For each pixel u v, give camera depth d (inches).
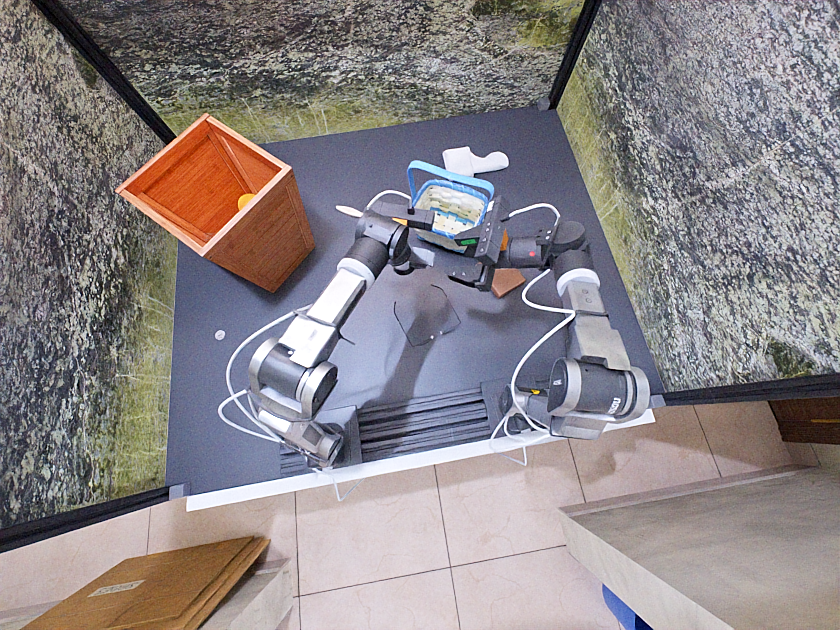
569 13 34.73
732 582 29.87
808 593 26.87
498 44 36.44
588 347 16.16
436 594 53.45
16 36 24.43
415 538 55.81
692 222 27.27
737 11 21.52
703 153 25.37
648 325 34.24
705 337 27.86
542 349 34.72
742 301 24.31
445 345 34.88
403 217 25.51
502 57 37.88
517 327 35.45
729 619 25.53
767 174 21.38
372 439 32.11
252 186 34.23
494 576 54.16
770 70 20.30
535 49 37.67
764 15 20.14
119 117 33.03
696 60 24.71
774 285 22.05
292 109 39.36
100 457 25.41
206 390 33.57
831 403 52.60
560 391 16.03
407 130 43.57
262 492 30.86
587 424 17.11
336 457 27.88
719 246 25.34
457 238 27.45
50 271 24.05
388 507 57.22
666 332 32.00
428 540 55.72
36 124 24.81
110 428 26.61
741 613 25.94
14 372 20.88
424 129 43.61
